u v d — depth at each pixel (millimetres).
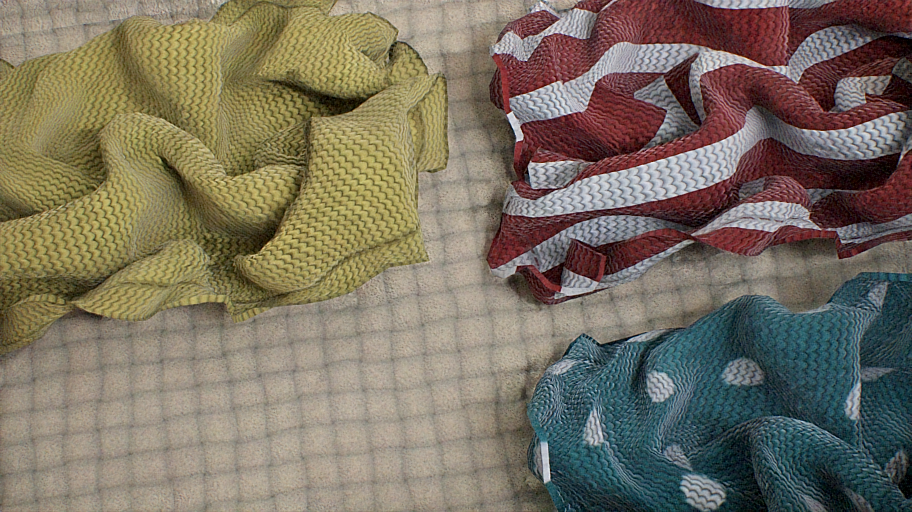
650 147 444
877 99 441
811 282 438
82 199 424
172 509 418
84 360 438
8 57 482
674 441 411
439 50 476
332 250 419
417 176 435
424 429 425
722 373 419
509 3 482
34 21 483
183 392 432
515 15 480
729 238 415
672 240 416
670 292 438
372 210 415
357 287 423
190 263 424
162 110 461
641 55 466
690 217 429
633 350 420
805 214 426
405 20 481
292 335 438
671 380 410
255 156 445
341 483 419
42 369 437
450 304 440
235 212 428
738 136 427
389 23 478
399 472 420
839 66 464
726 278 439
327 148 420
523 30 463
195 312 442
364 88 449
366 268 422
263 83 464
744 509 397
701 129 424
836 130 426
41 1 481
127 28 457
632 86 458
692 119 449
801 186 428
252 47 467
